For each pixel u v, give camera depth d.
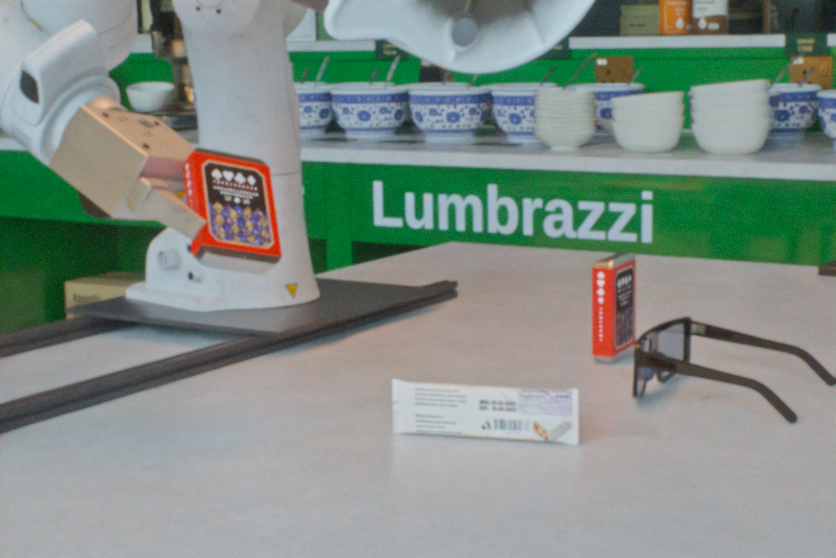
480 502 1.056
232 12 1.553
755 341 1.392
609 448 1.184
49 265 3.872
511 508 1.041
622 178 2.703
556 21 0.600
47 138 1.249
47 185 3.466
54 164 1.221
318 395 1.372
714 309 1.746
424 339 1.609
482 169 2.852
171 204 1.186
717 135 2.704
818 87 3.023
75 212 3.429
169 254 1.689
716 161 2.593
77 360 1.538
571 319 1.703
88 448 1.212
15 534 1.007
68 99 1.240
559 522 1.010
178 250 1.700
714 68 3.263
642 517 1.017
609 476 1.110
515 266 2.084
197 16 1.559
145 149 1.198
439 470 1.134
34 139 1.246
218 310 1.650
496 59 0.590
